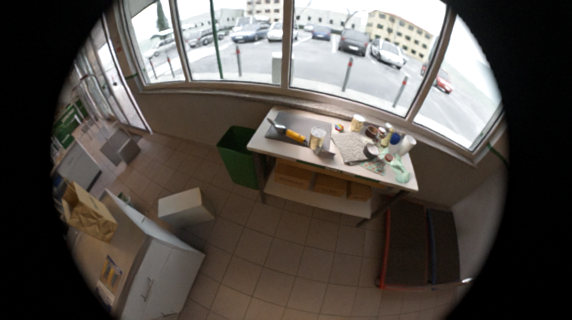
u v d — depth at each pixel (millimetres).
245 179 1518
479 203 781
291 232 1360
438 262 835
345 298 930
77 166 1076
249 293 983
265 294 985
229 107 1368
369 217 1142
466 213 964
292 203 1555
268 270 1128
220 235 1310
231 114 1430
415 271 853
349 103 1069
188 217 1204
